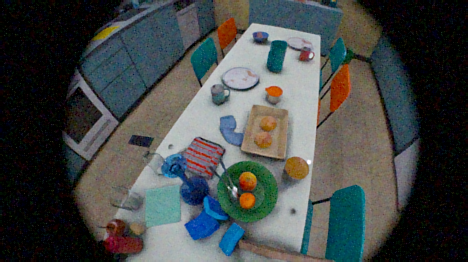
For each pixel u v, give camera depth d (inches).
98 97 57.28
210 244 21.87
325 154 63.21
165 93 82.98
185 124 34.10
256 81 41.28
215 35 122.21
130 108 75.17
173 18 79.27
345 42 101.56
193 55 42.98
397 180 54.16
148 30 67.31
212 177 27.60
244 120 34.83
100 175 56.84
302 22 91.89
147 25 65.66
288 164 23.57
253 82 41.32
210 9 109.17
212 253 21.21
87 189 53.23
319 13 84.21
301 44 54.70
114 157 61.49
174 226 23.09
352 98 82.46
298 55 50.60
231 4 106.78
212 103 37.68
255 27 63.13
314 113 36.17
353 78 93.08
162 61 83.15
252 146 30.96
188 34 98.62
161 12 70.11
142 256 20.40
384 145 65.62
